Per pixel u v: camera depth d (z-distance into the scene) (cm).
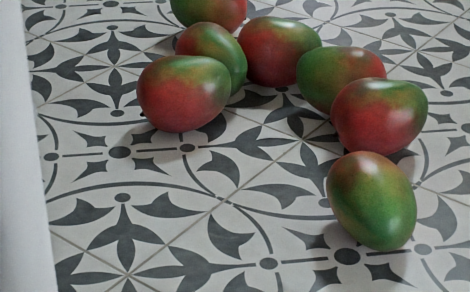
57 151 108.1
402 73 127.2
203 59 108.6
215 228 95.6
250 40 118.5
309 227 96.0
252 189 101.9
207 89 107.6
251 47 118.4
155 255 91.5
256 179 103.7
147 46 133.3
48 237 42.6
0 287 43.2
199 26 116.8
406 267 90.4
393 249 88.8
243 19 133.2
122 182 102.7
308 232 95.2
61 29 138.2
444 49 134.3
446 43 136.1
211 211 98.2
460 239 94.4
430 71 127.9
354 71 109.6
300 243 93.6
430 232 95.4
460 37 138.1
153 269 89.6
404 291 87.2
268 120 115.2
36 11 144.1
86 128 112.8
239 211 98.3
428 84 124.5
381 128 102.9
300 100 119.9
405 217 87.8
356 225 87.8
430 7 148.0
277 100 119.8
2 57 35.9
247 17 143.0
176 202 99.5
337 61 110.4
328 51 112.1
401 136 104.3
